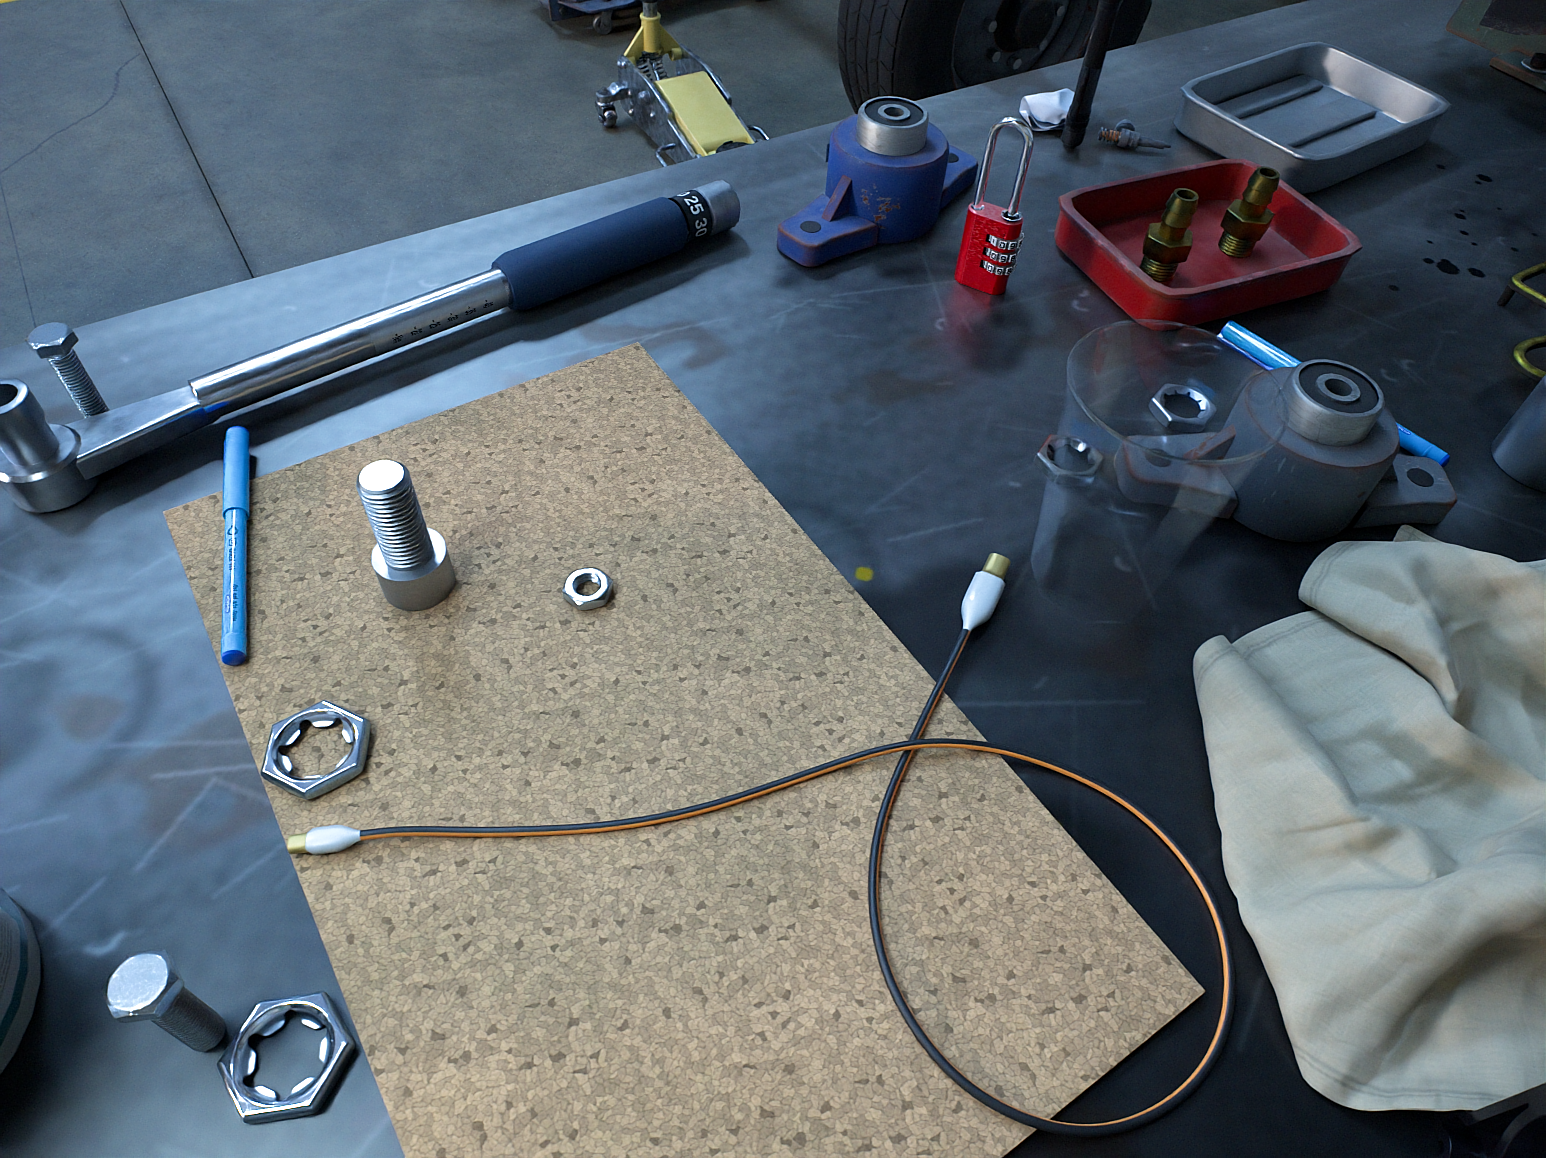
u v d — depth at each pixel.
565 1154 0.301
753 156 0.681
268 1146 0.301
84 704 0.394
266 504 0.459
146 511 0.458
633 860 0.360
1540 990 0.340
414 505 0.394
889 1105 0.313
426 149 2.396
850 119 0.616
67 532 0.448
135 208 2.191
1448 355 0.577
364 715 0.392
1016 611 0.444
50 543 0.444
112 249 2.093
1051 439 0.506
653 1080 0.315
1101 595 0.452
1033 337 0.569
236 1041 0.313
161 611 0.424
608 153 2.418
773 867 0.361
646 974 0.335
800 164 0.677
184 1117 0.305
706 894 0.353
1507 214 0.681
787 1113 0.310
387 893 0.348
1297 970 0.333
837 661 0.418
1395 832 0.359
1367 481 0.448
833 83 2.701
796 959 0.340
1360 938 0.330
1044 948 0.346
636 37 2.392
